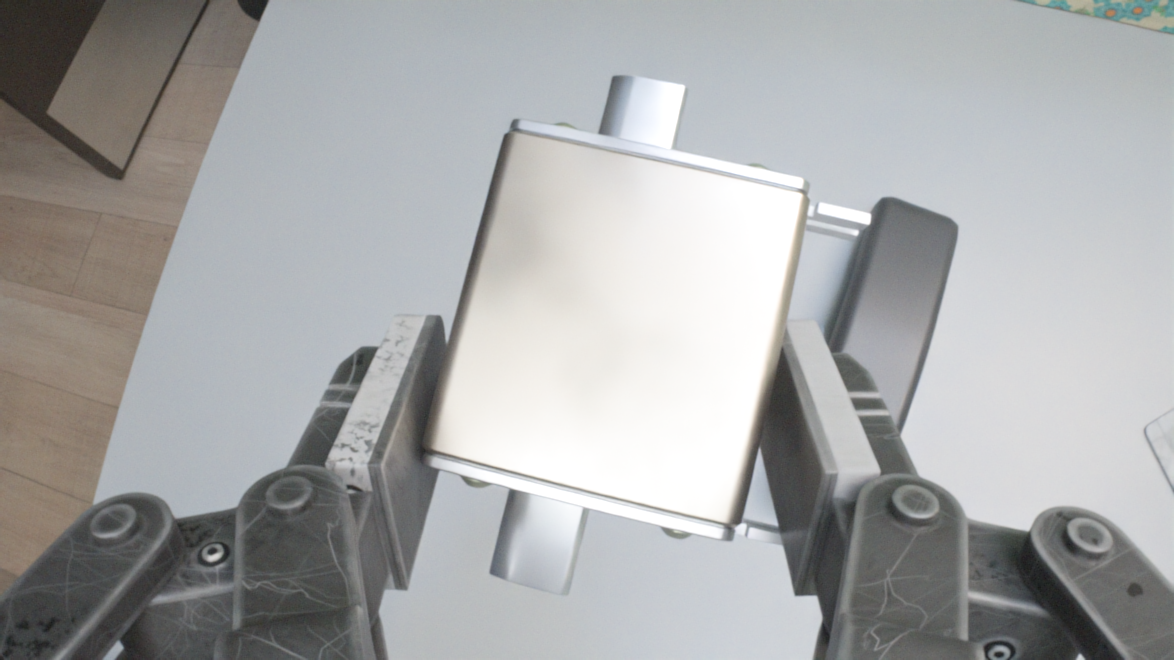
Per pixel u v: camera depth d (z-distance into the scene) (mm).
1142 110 408
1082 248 386
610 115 120
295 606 66
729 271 102
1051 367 369
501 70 453
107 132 1425
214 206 444
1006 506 351
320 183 441
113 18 1362
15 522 1295
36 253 1474
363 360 110
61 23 1241
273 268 427
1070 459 354
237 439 398
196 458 397
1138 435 353
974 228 396
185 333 420
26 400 1371
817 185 411
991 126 413
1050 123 410
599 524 368
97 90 1371
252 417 401
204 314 422
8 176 1549
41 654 58
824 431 91
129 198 1488
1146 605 64
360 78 461
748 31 446
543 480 100
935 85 424
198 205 445
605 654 349
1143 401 358
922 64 429
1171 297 373
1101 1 417
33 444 1341
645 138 118
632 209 104
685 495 98
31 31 1180
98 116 1390
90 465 1317
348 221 431
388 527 89
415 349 105
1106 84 415
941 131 415
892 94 424
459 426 101
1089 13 429
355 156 444
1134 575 67
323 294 419
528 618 357
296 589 67
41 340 1409
